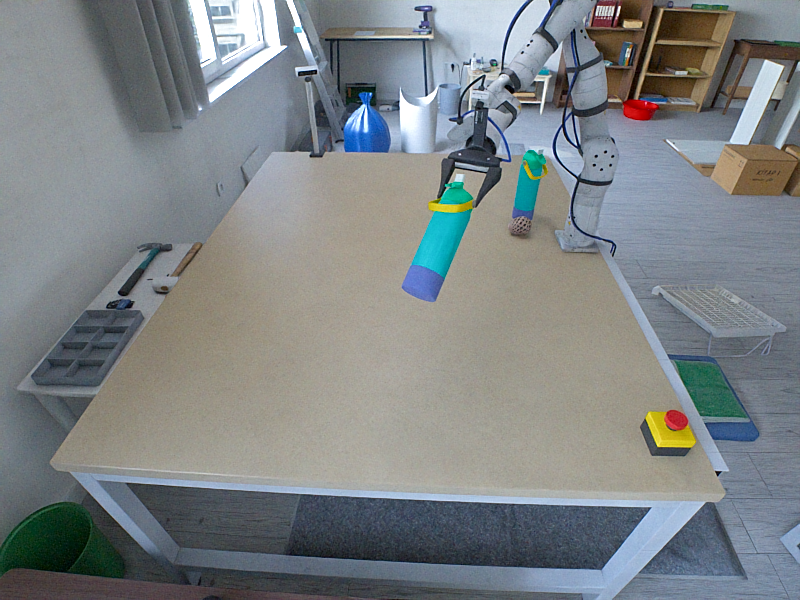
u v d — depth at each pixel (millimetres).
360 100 5218
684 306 2212
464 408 938
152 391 976
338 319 1159
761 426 1775
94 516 1510
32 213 1333
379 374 1013
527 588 1163
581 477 814
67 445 867
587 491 794
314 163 1964
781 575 1341
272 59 3278
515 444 870
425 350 1071
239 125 2876
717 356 2074
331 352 1067
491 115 992
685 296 2370
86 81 1531
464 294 1237
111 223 1698
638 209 3229
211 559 1204
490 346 1079
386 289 1256
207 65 2605
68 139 1464
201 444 872
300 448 866
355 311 1183
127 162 1779
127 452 857
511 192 1728
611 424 902
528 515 1512
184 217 2240
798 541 1347
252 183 1809
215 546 1439
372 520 1504
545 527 1479
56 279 1437
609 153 1200
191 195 2302
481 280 1286
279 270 1331
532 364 1033
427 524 1492
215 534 1469
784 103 3978
